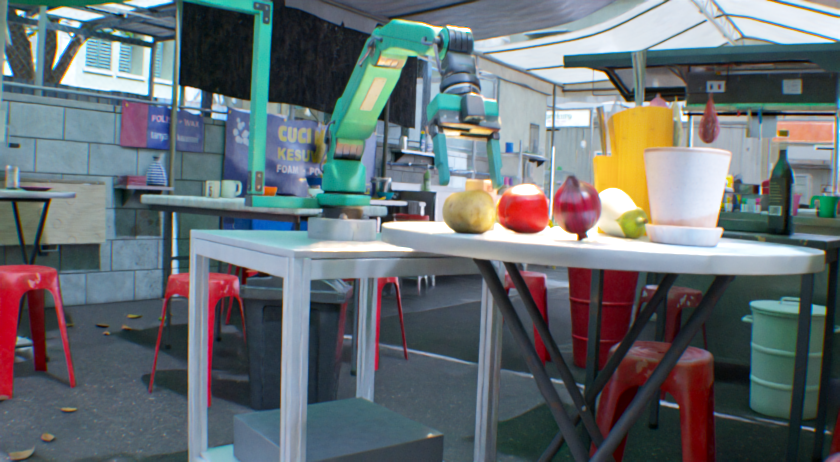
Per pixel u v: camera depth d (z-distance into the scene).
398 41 1.342
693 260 0.892
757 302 3.157
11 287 2.664
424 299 6.142
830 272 2.340
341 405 1.979
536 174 10.270
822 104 5.191
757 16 7.739
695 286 3.630
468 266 1.664
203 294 1.821
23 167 4.405
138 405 2.705
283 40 6.159
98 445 2.238
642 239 1.215
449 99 1.116
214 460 1.785
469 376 3.526
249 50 5.849
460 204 1.072
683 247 1.011
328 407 1.952
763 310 2.970
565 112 11.855
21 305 3.461
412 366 3.680
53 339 3.701
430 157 8.130
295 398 1.389
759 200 3.458
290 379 1.381
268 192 3.288
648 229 1.094
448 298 6.279
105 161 4.903
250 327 2.748
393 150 7.504
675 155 1.037
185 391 2.954
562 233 1.296
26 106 4.392
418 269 1.570
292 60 6.280
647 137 1.375
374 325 2.173
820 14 6.563
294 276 1.374
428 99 8.306
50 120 4.539
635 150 1.380
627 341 1.467
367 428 1.793
